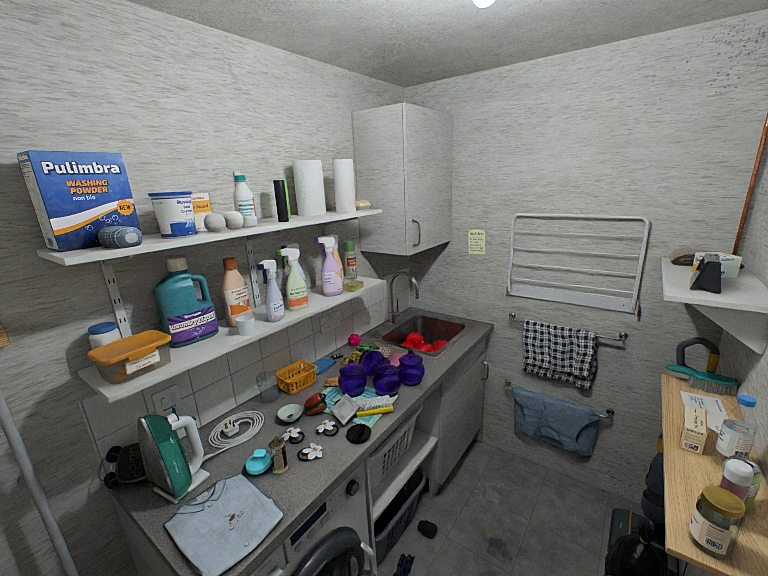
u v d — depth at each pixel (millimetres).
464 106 1971
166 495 1068
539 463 2288
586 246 1801
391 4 1111
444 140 1968
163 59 1114
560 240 1865
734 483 780
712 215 1495
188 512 1016
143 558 1110
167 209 986
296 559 1092
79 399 1061
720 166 1442
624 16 1276
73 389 1046
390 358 1825
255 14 1136
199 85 1210
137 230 907
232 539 926
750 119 1360
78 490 1091
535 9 1190
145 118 1097
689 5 1212
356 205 1659
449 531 1882
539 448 2259
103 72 1001
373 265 2148
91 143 1001
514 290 2068
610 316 1822
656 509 1639
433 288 2407
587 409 1940
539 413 2091
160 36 1099
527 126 1814
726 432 937
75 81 956
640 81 1516
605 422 1976
